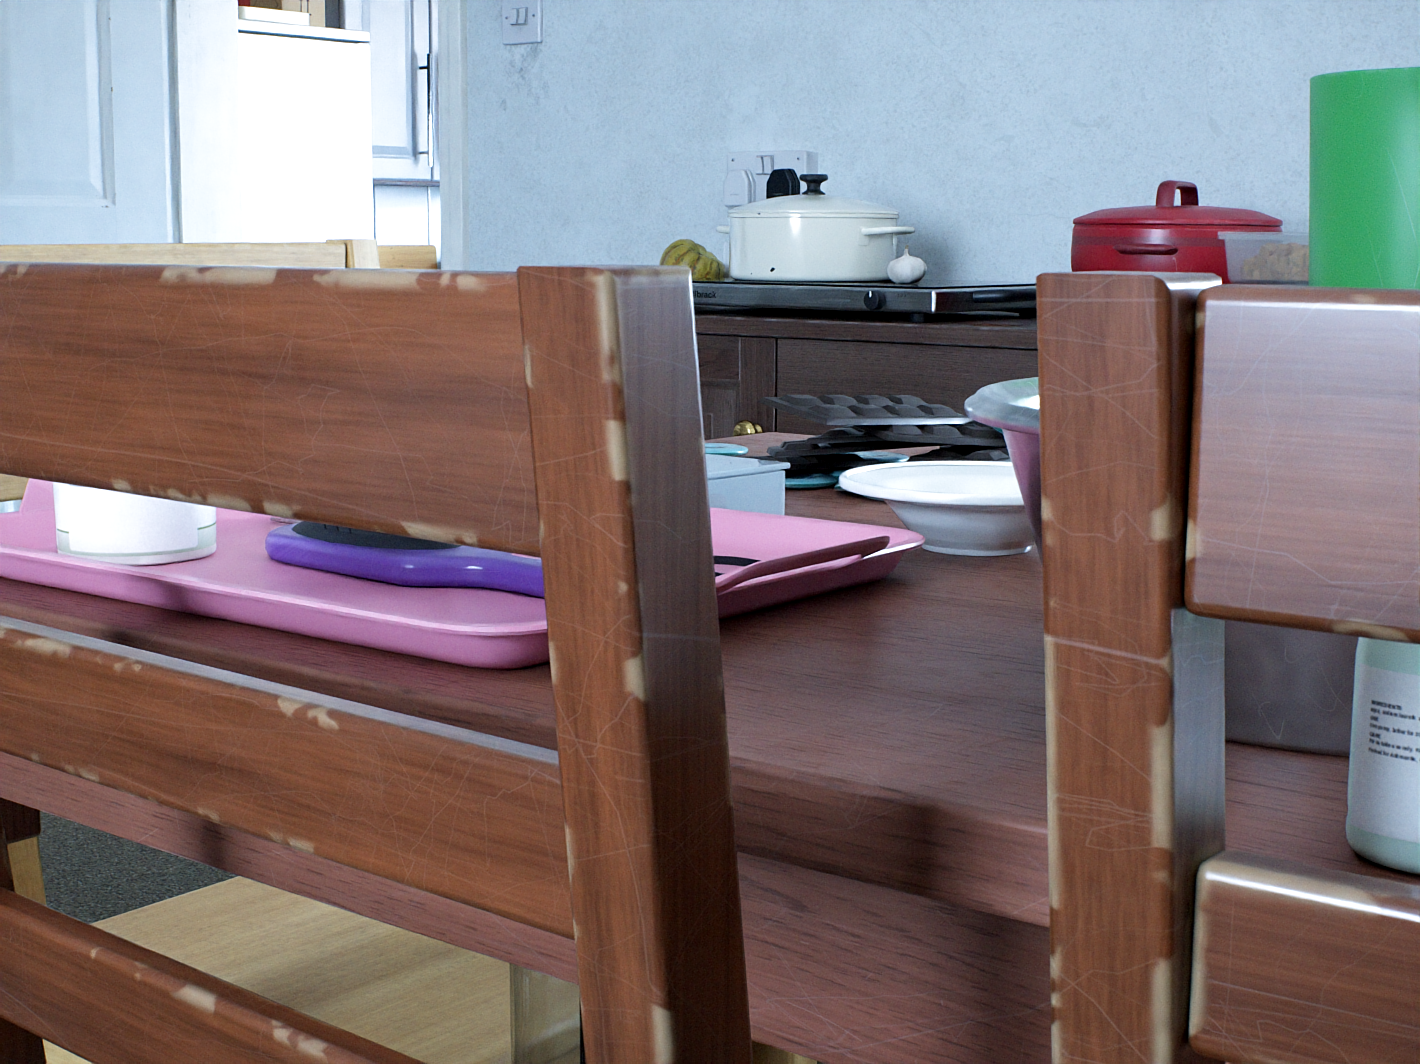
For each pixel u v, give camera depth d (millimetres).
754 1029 665
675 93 3064
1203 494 403
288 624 776
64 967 692
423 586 867
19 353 617
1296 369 388
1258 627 600
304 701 569
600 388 444
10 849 1288
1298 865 424
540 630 705
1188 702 419
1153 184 2589
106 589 846
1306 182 2460
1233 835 529
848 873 583
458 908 749
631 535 451
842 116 2878
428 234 5723
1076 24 2630
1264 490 395
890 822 571
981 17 2717
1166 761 415
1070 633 421
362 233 4798
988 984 604
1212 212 2236
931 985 618
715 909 488
